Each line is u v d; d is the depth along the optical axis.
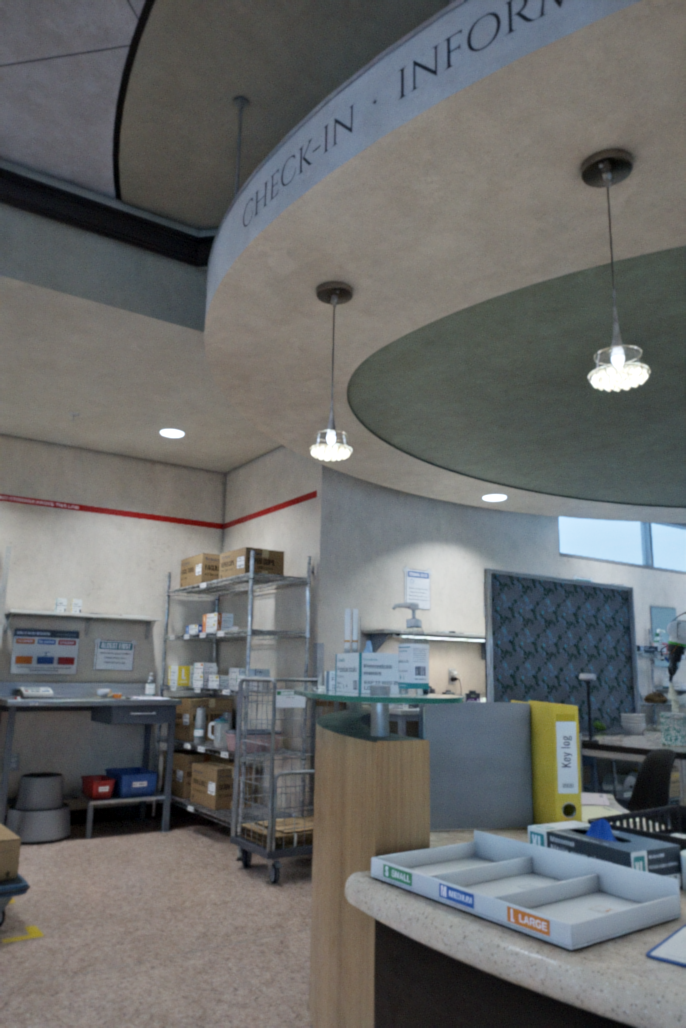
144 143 3.263
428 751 1.446
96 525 5.869
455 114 1.711
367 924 1.365
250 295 2.553
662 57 1.544
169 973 2.799
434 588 5.588
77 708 5.508
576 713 1.695
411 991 1.220
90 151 3.326
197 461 6.211
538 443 4.155
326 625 5.015
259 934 3.233
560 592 5.262
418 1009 1.199
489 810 1.739
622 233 2.157
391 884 1.270
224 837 5.101
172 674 5.804
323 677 2.038
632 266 2.353
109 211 3.584
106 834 5.124
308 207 2.064
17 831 4.800
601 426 3.854
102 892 3.795
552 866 1.305
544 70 1.582
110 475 5.994
